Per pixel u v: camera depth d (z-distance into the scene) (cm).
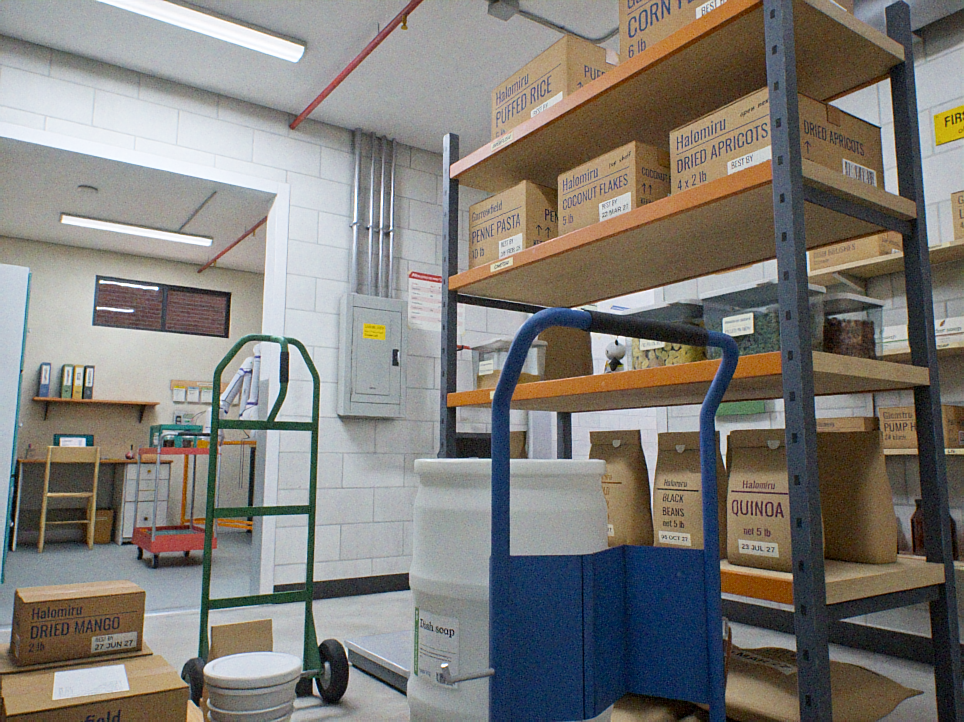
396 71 383.3
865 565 154.8
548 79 219.8
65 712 130.0
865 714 146.9
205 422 706.6
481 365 232.9
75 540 679.0
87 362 701.6
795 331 137.5
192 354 756.4
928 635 287.1
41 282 687.4
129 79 382.0
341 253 438.8
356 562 422.9
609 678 127.1
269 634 184.0
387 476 439.8
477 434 260.4
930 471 161.9
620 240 187.1
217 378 239.3
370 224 446.5
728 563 156.5
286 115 428.8
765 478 151.4
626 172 183.0
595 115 202.0
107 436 704.3
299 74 386.9
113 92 376.9
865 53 170.4
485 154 230.1
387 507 437.6
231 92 406.5
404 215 466.3
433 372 465.6
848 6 179.6
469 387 479.7
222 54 368.1
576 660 120.6
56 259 696.5
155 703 138.0
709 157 168.2
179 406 743.8
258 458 409.0
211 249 715.5
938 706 156.8
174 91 394.2
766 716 138.4
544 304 265.6
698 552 131.7
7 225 644.5
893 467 303.1
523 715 118.1
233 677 150.5
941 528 159.2
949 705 155.1
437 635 126.5
